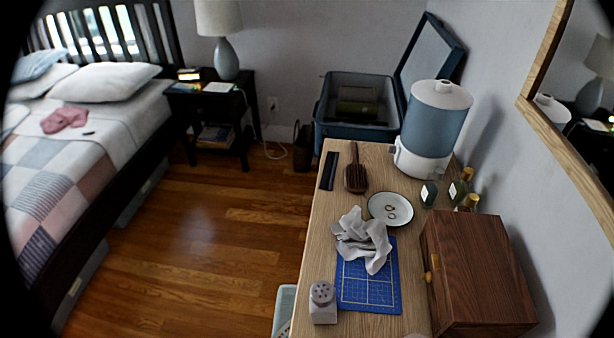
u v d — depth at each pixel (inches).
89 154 46.18
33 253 34.49
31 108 58.52
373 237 23.18
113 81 56.71
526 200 21.09
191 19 63.99
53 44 66.74
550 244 17.70
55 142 47.78
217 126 75.65
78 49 67.46
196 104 61.87
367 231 23.51
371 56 65.45
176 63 67.27
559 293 15.98
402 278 22.26
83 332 41.24
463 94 26.58
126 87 56.83
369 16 59.71
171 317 45.38
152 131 63.17
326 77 56.93
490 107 28.34
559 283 16.17
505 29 25.77
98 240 46.93
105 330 42.27
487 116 28.87
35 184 39.12
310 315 19.89
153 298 47.65
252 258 55.09
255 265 53.96
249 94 70.22
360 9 58.99
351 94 57.40
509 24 25.02
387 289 21.42
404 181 30.91
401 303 20.68
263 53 67.95
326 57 66.87
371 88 56.85
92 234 45.46
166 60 67.75
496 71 27.42
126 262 52.66
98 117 54.29
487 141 28.49
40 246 35.87
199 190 68.61
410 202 27.40
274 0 59.65
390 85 57.12
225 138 70.62
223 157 78.52
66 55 68.88
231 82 63.95
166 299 47.74
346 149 35.03
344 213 27.23
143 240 56.88
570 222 16.10
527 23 22.05
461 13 37.49
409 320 19.69
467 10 35.38
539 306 17.66
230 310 47.11
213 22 53.58
